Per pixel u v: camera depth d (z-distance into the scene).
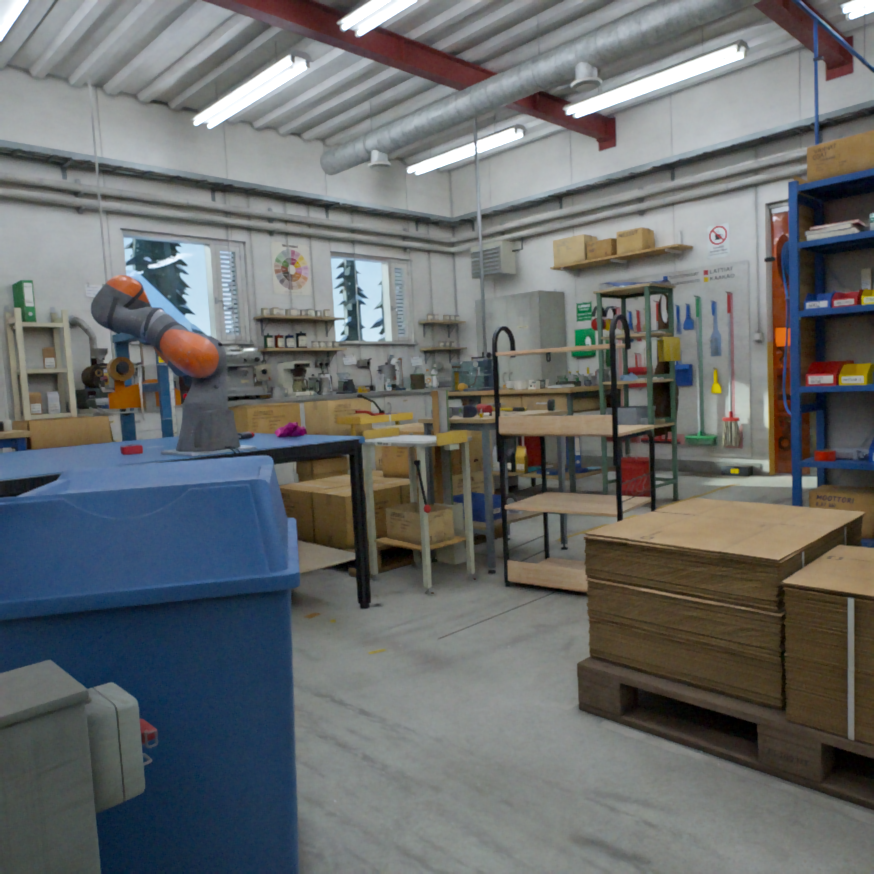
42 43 5.219
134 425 4.523
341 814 1.681
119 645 1.132
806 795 1.661
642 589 2.010
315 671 2.534
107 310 2.753
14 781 0.794
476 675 2.429
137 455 2.784
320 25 4.842
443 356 8.875
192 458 2.578
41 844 0.814
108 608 1.104
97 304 2.759
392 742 2.005
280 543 1.187
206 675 1.164
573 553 4.014
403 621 3.017
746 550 1.835
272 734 1.195
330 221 7.534
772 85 6.119
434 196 8.713
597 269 7.508
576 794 1.713
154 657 1.145
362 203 7.658
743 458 6.587
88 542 1.113
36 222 5.689
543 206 7.927
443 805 1.696
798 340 3.614
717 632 1.865
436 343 8.787
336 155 6.702
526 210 8.098
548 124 7.443
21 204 5.613
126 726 0.902
